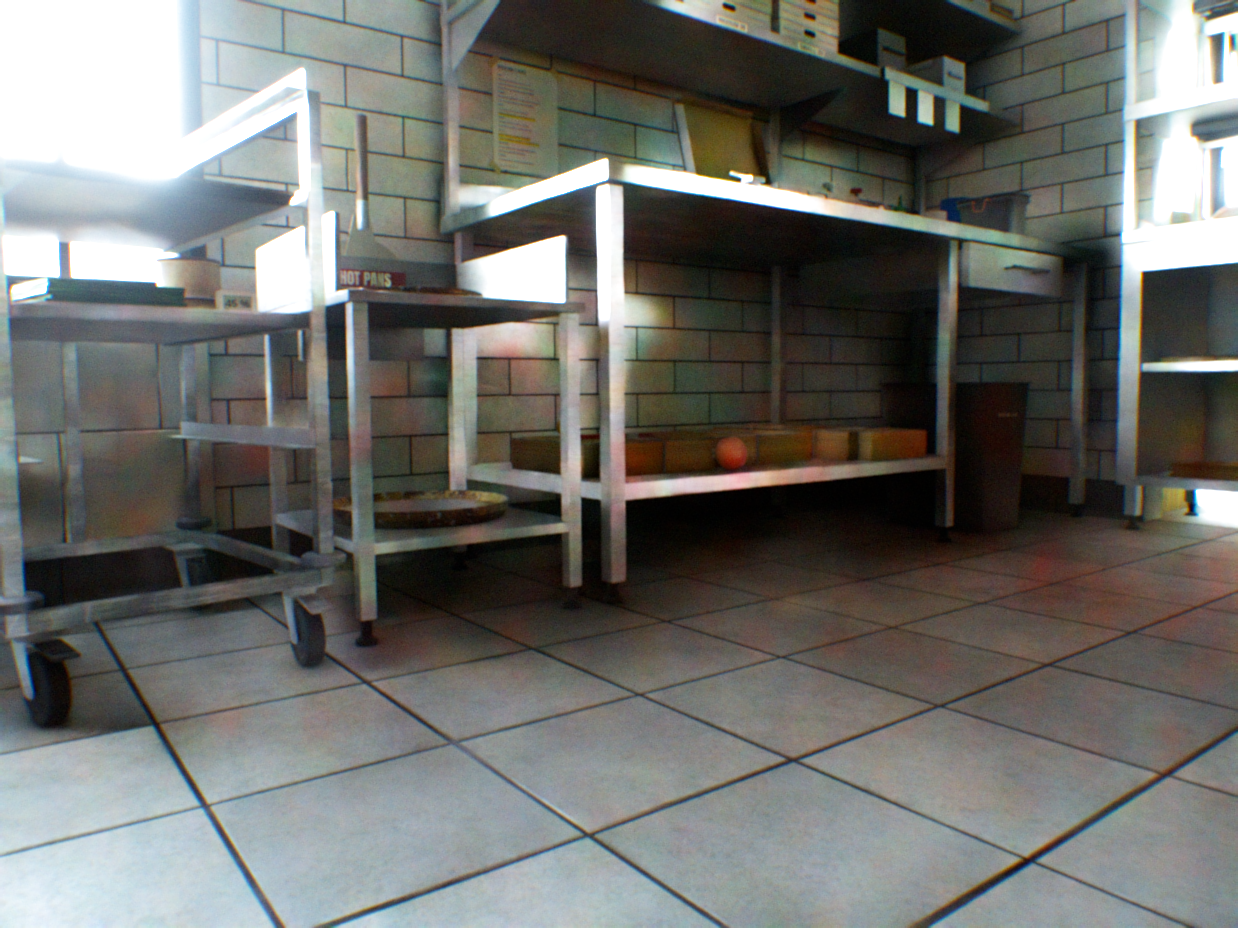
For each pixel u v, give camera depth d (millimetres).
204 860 848
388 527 1737
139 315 1263
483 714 1240
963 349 3441
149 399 1957
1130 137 2674
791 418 3221
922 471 2832
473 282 2154
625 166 1791
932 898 775
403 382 2344
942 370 2552
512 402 2541
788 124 2985
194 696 1316
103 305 1222
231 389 2091
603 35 2377
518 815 942
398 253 2315
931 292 2798
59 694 1173
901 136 3356
